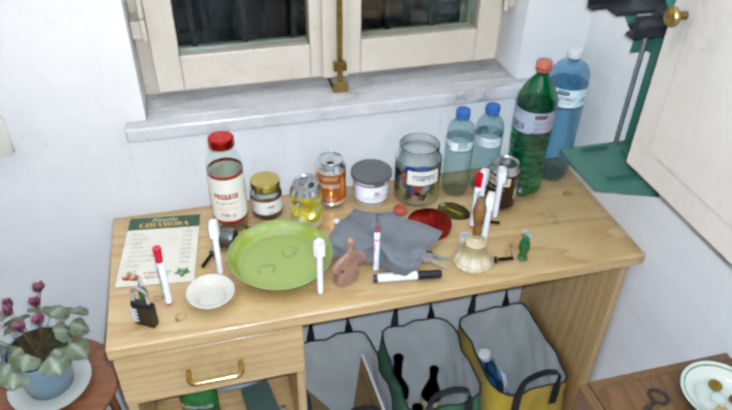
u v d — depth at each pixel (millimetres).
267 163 1473
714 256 1199
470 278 1323
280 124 1383
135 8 1304
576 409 1148
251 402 1523
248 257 1352
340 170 1437
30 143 1308
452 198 1531
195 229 1425
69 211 1419
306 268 1330
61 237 1452
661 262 1346
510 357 2022
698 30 896
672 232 1300
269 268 1329
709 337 1242
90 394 1453
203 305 1229
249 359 1274
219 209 1383
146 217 1458
